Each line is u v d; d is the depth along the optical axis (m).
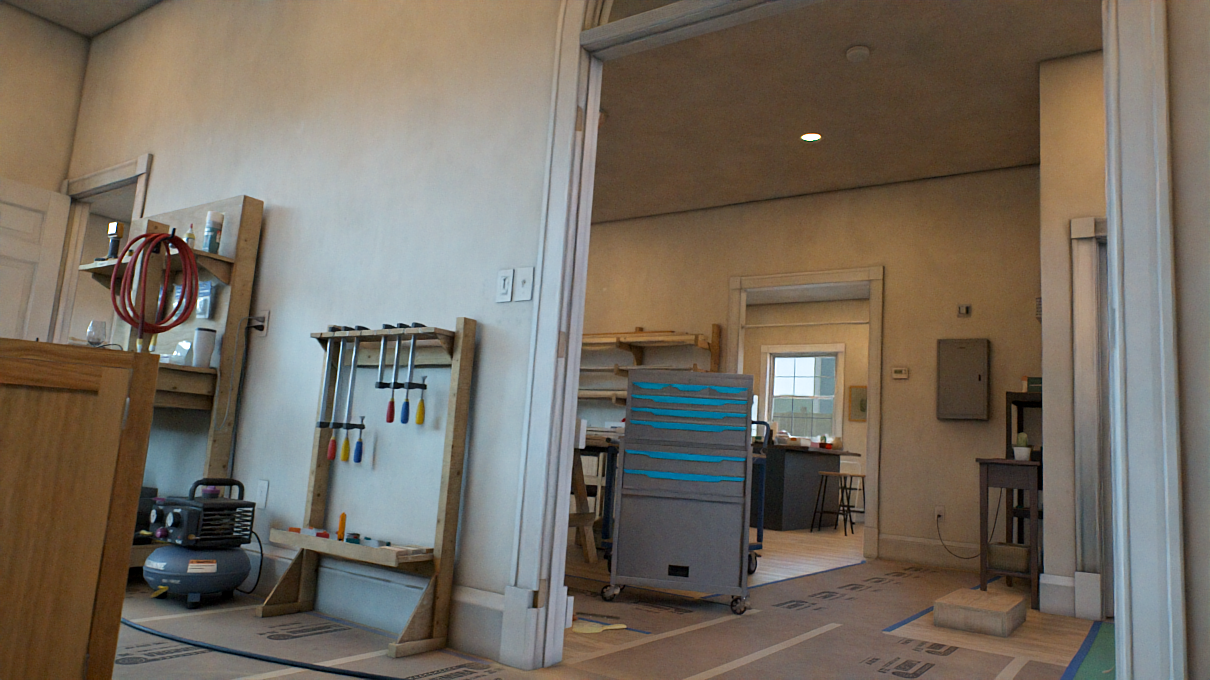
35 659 1.506
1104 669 2.999
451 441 2.684
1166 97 1.718
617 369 7.651
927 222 6.626
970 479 6.134
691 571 3.646
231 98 4.075
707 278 7.738
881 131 5.830
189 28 4.471
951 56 4.731
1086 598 4.150
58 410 1.559
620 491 3.743
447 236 2.981
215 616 2.847
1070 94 4.600
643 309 8.106
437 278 2.976
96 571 1.558
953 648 3.189
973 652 3.141
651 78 5.268
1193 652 1.562
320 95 3.615
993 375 6.157
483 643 2.559
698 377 3.830
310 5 3.784
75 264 5.067
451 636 2.640
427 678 2.277
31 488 1.526
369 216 3.270
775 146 6.238
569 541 6.084
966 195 6.483
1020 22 4.334
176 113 4.397
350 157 3.409
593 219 8.512
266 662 2.323
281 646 2.509
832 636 3.256
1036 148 5.935
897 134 5.862
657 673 2.503
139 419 1.617
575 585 4.068
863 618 3.712
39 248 4.866
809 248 7.185
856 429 11.178
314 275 3.423
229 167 3.977
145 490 3.462
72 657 1.527
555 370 2.580
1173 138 1.716
